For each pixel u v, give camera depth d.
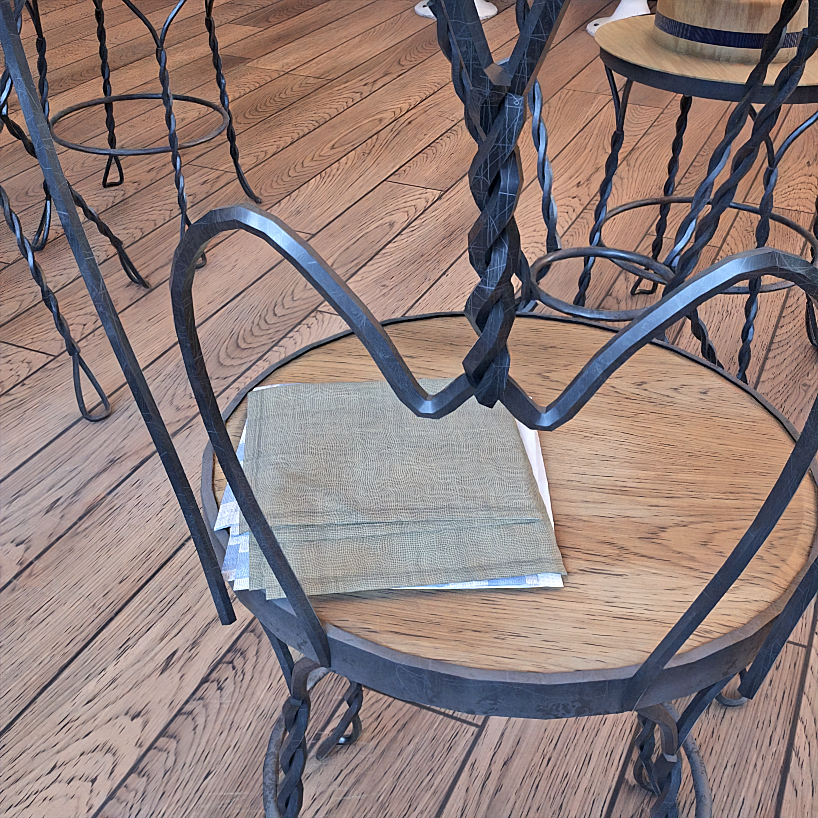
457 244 1.958
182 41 3.065
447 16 0.288
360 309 0.364
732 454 0.626
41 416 1.477
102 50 1.965
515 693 0.483
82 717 1.046
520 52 0.290
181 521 1.295
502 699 0.486
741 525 0.572
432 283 1.827
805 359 1.633
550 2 0.279
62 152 2.319
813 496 0.596
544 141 1.129
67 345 1.441
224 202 2.104
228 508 0.572
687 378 0.695
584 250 1.153
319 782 0.987
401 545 0.544
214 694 1.072
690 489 0.599
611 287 1.824
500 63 0.298
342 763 1.005
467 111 0.919
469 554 0.540
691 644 0.501
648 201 1.635
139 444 1.426
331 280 0.360
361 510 0.559
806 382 1.578
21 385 1.542
